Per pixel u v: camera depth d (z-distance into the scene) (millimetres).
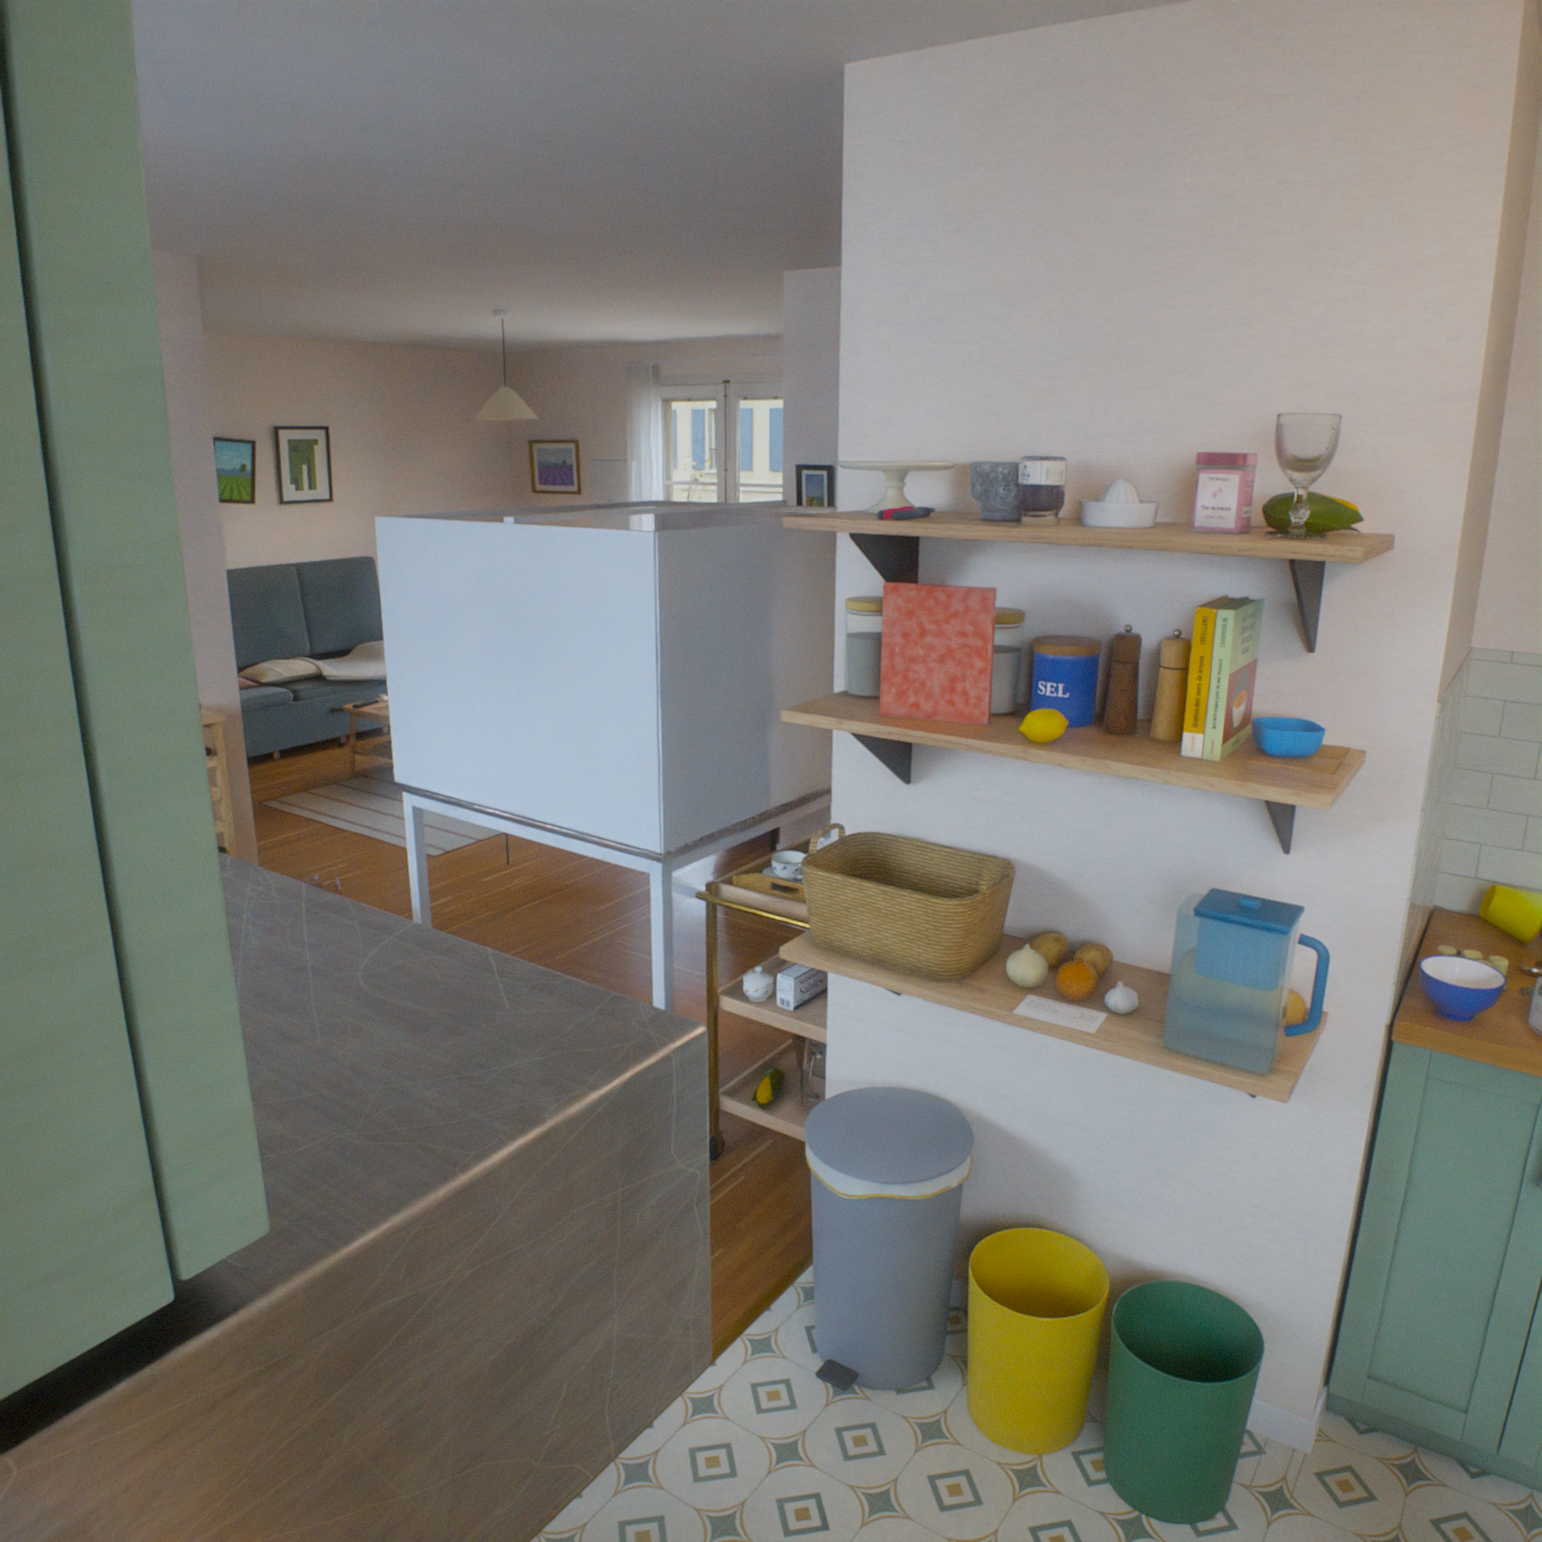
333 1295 223
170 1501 199
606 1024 315
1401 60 1620
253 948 359
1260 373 1823
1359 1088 1970
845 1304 2288
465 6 1808
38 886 167
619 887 4999
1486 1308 1984
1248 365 1831
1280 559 1867
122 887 179
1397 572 1773
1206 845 2035
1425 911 2257
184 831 186
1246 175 1771
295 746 6960
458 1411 257
